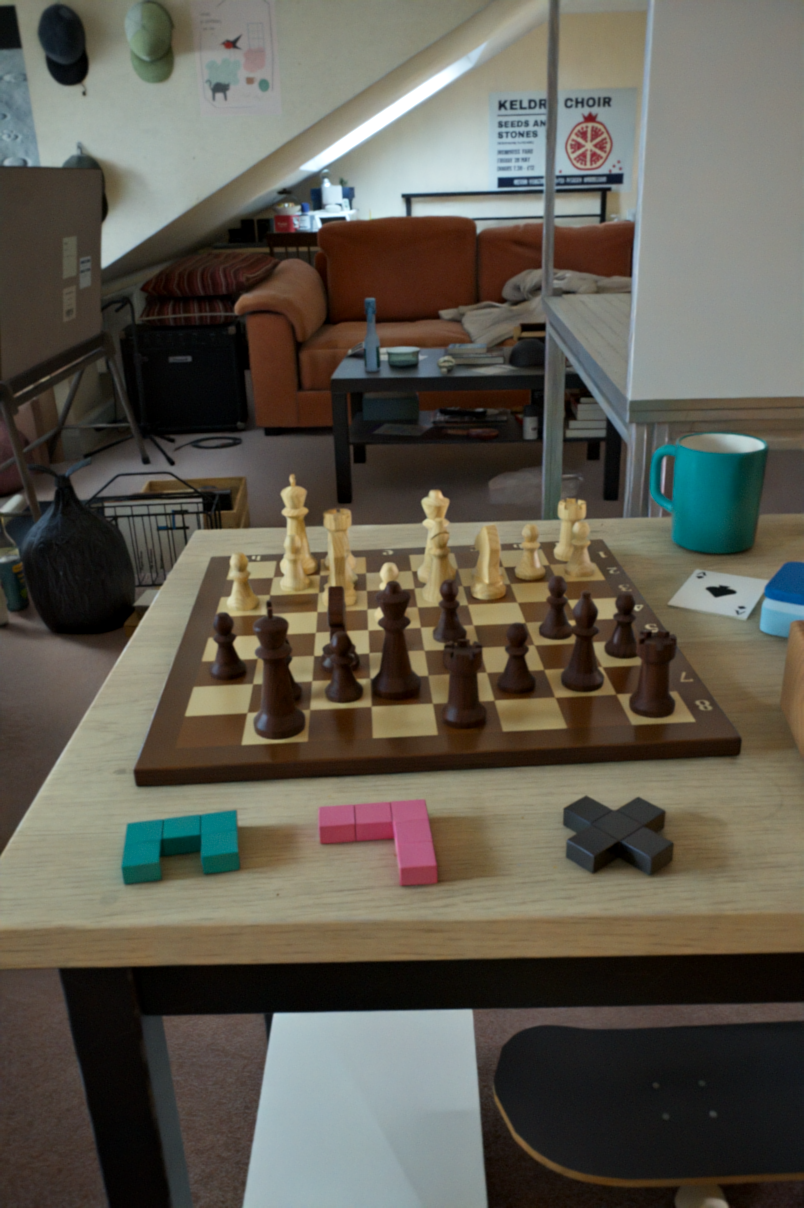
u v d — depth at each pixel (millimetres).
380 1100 949
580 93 6876
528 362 3566
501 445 4343
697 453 897
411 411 3888
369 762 598
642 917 485
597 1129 1122
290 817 565
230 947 493
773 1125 1128
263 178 4725
